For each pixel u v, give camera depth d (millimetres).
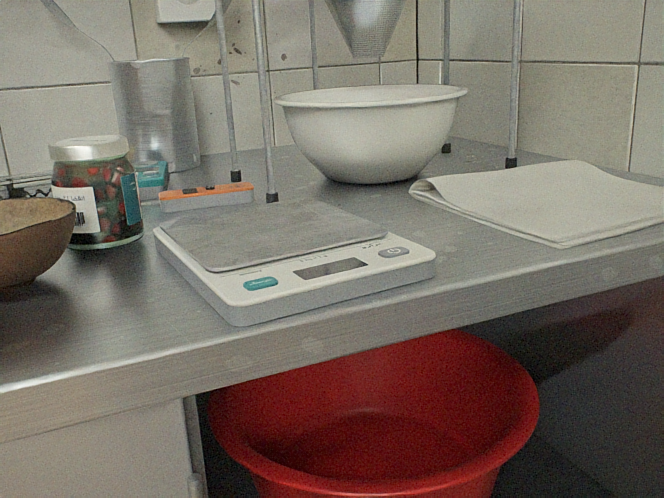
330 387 979
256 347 401
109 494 410
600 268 502
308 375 964
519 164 825
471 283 456
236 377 401
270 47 1028
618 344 789
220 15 753
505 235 549
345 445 918
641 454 786
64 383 359
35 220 538
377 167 727
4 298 471
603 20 753
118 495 412
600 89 773
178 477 426
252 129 1051
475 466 649
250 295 406
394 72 1125
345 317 421
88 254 560
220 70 1006
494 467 651
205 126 1020
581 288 499
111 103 957
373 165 724
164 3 907
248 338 397
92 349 383
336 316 418
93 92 943
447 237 552
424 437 928
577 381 868
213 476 874
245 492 840
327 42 1063
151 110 860
